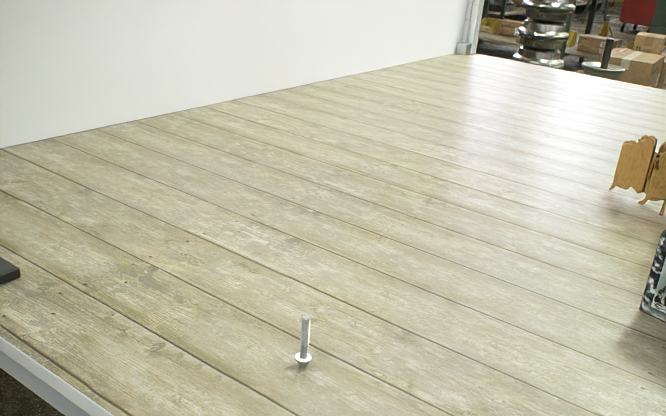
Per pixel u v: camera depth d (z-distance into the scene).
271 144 1.187
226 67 1.398
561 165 1.225
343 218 0.919
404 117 1.436
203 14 1.305
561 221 0.979
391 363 0.624
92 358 0.592
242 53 1.425
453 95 1.671
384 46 1.878
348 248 0.836
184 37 1.283
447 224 0.932
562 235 0.933
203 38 1.323
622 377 0.637
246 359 0.610
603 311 0.749
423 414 0.563
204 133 1.210
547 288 0.787
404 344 0.655
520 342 0.676
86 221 0.840
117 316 0.655
